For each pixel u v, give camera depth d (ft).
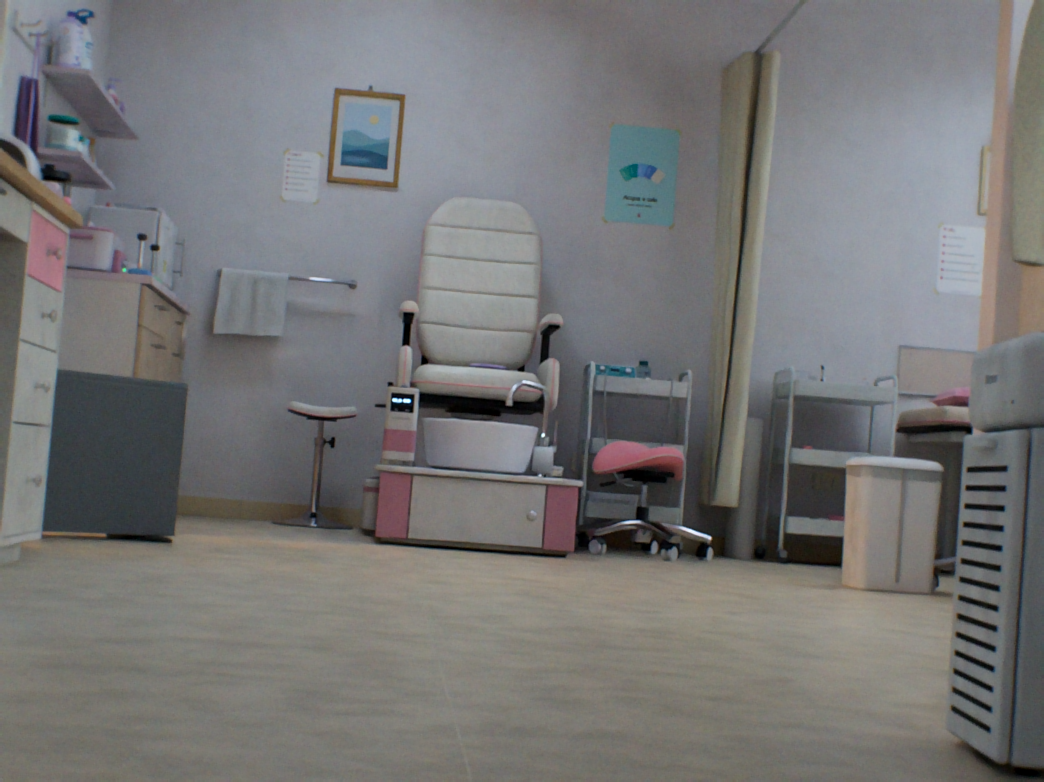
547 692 6.994
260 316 23.221
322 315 23.585
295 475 23.458
